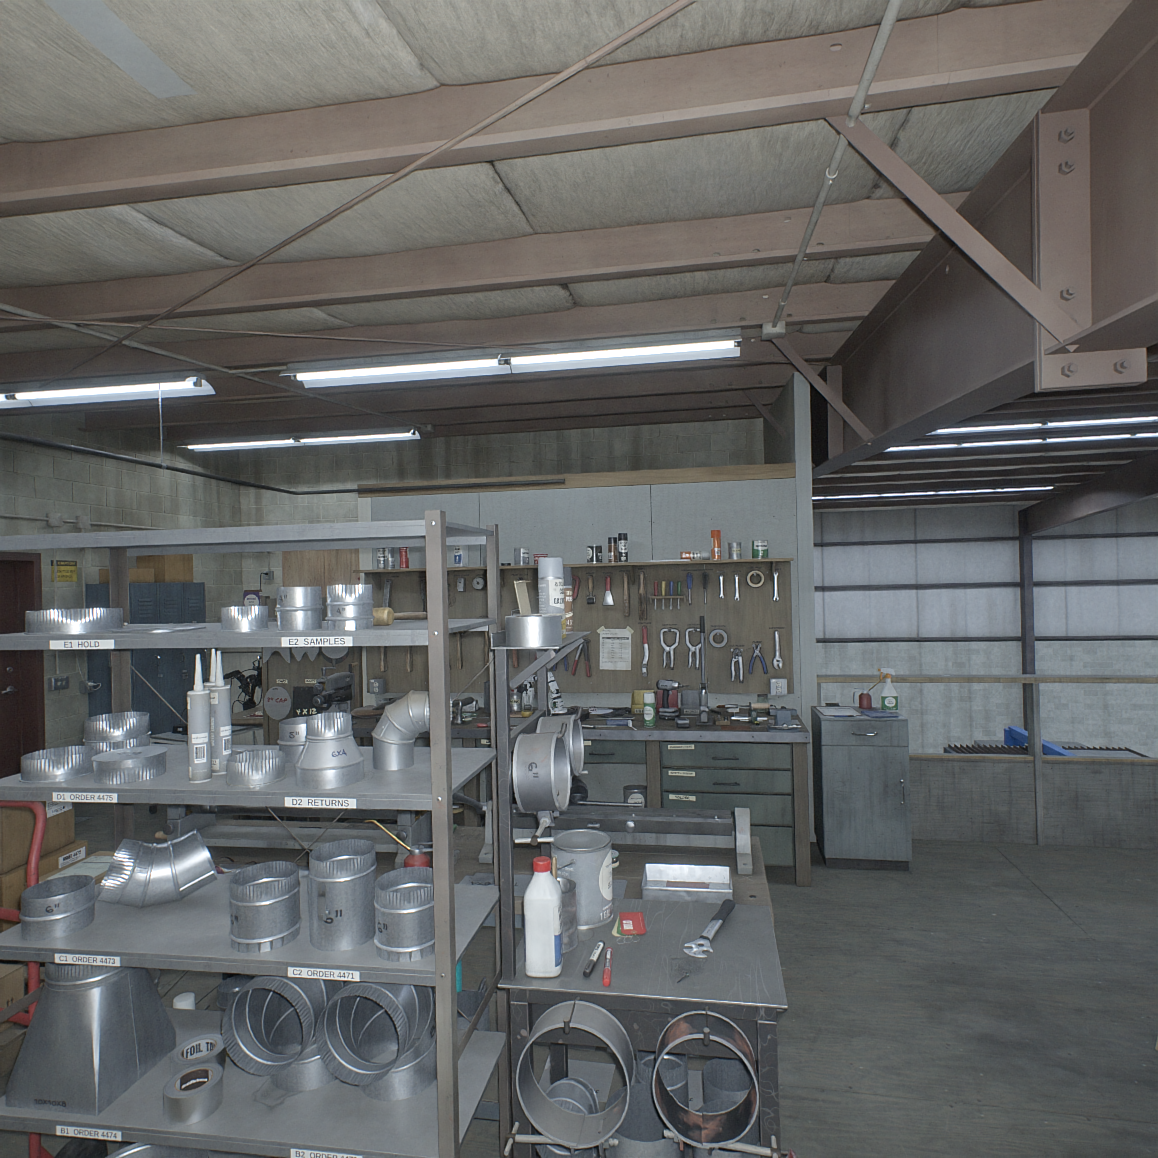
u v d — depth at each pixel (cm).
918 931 361.6
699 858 245.7
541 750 162.4
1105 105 158.4
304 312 346.6
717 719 441.0
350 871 170.9
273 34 147.7
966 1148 227.0
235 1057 171.6
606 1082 228.1
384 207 235.4
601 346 364.3
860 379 406.2
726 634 489.4
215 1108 176.7
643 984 156.2
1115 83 154.6
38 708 591.3
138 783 176.6
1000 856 453.9
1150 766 461.2
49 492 606.5
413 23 148.6
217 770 182.9
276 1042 193.6
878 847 433.1
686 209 248.9
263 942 170.4
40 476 599.3
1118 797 464.3
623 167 214.7
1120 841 464.2
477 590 518.2
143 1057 190.4
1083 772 467.5
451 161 178.1
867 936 357.5
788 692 482.9
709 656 491.4
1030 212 194.3
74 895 183.5
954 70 160.6
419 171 213.1
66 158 197.8
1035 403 782.6
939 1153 225.2
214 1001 278.8
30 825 353.7
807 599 483.9
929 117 195.0
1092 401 773.6
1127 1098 247.4
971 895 400.4
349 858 184.8
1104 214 159.2
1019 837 473.8
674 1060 189.2
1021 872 430.1
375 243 265.1
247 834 263.5
